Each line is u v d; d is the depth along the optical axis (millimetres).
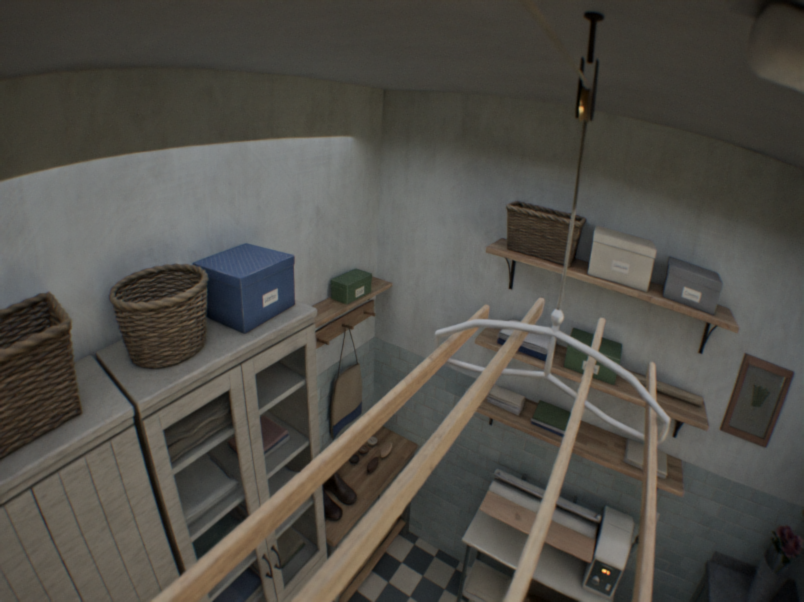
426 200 2437
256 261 1503
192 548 1287
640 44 577
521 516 2189
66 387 967
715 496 1902
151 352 1139
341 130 2142
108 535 971
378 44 971
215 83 1410
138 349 1122
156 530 1135
